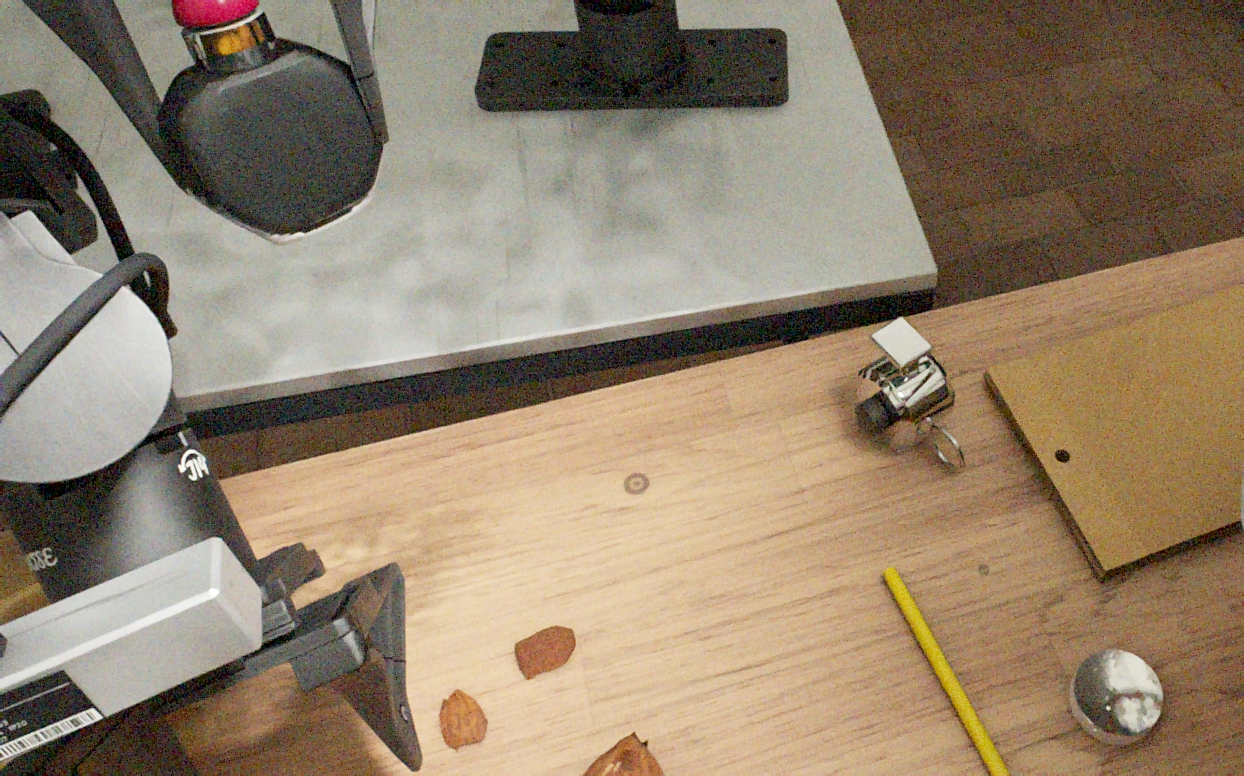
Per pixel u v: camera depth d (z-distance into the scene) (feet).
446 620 1.721
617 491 1.869
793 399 1.994
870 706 1.657
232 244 2.096
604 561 1.790
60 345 0.927
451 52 2.461
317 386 1.946
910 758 1.612
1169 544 1.788
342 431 5.425
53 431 0.935
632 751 1.471
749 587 1.769
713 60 2.417
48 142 2.239
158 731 1.346
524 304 2.025
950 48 7.393
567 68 2.387
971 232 6.364
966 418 1.979
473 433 1.932
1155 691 1.645
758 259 2.108
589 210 2.175
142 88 0.982
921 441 1.947
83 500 1.117
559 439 1.929
